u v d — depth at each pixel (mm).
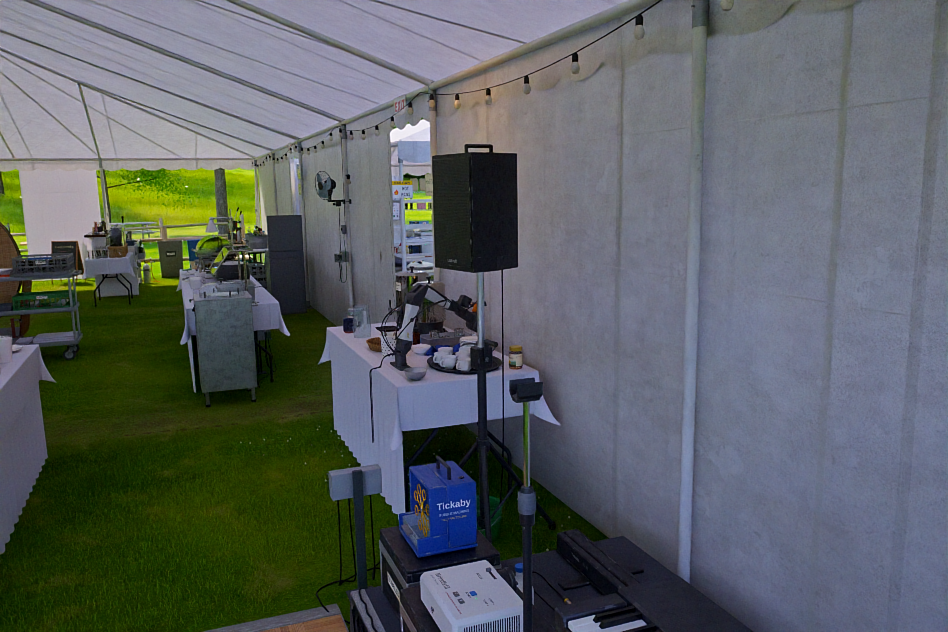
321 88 6999
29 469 4490
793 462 2574
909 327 2122
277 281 10820
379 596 2919
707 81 2825
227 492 4446
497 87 4566
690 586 1609
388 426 4127
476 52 4552
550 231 4090
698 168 2830
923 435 2109
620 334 3515
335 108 7843
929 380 2079
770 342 2632
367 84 6279
